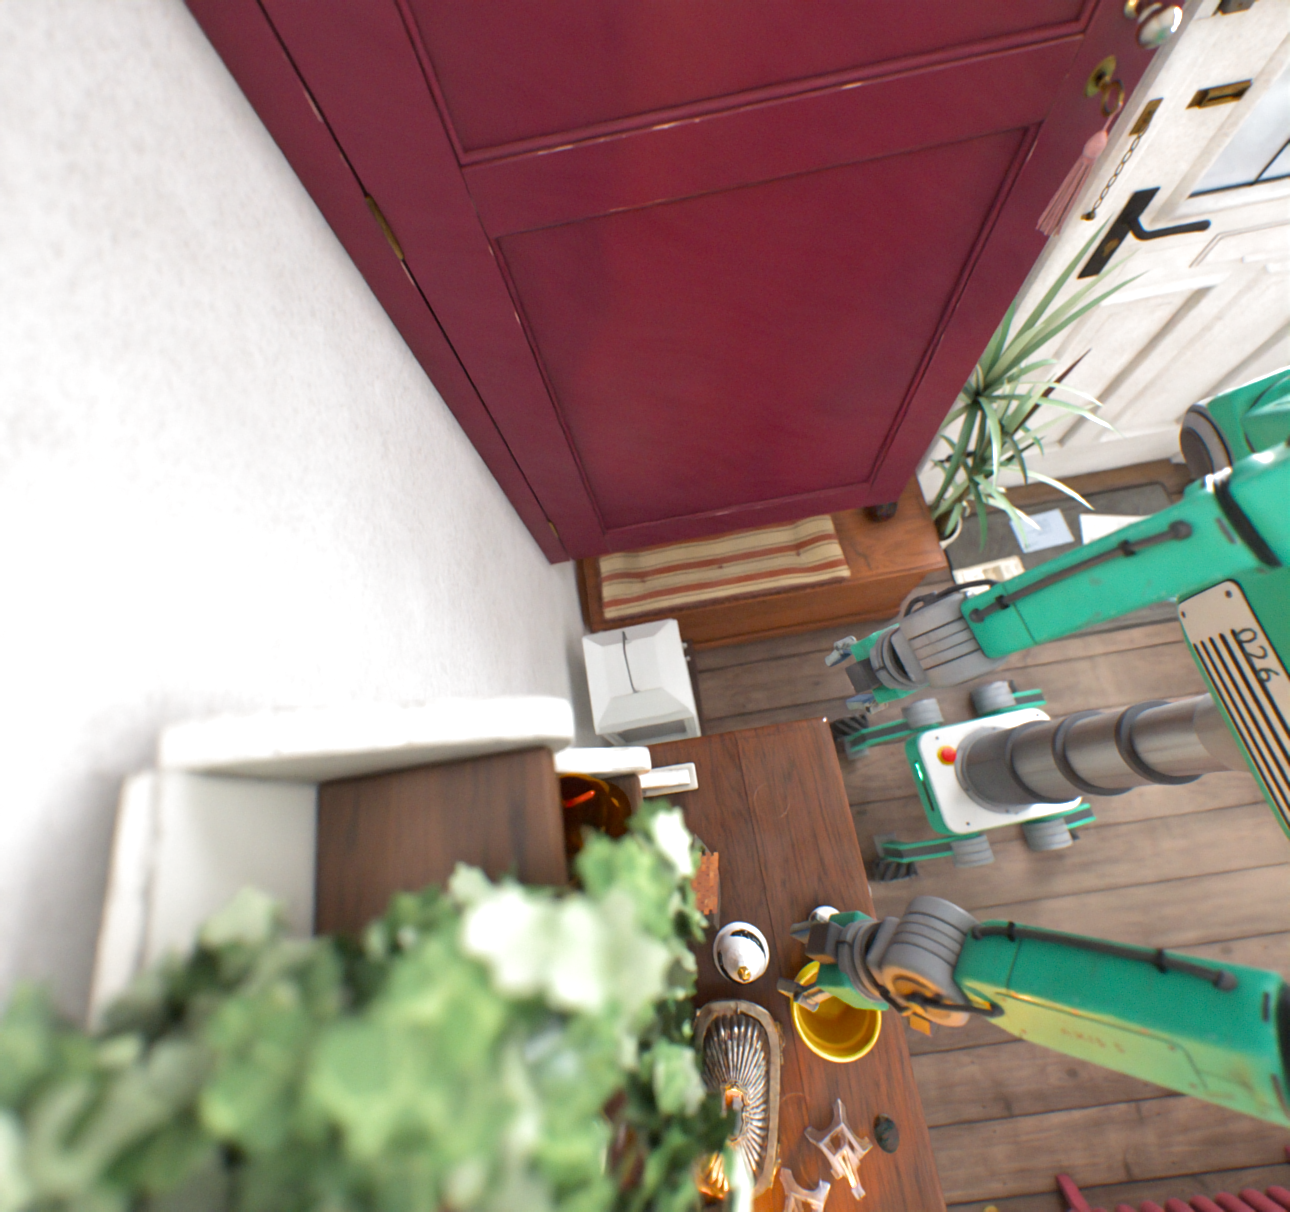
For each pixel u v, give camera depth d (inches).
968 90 21.40
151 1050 6.60
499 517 39.10
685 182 22.98
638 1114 10.27
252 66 17.82
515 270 25.89
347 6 16.90
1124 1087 62.03
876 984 22.70
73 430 11.11
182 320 14.30
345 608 19.14
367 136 19.96
